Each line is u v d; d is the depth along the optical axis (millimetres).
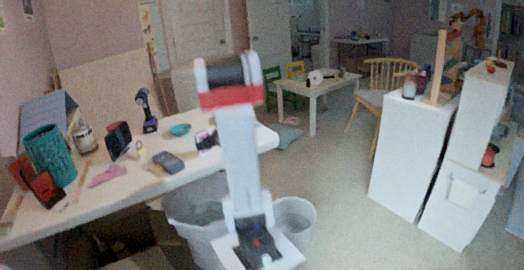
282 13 3371
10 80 995
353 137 2393
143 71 2139
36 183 647
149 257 976
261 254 456
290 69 3849
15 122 984
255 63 329
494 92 756
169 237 1126
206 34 2966
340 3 4042
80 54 2198
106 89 1973
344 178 1834
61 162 745
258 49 3253
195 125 1183
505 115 1519
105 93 1969
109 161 925
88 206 671
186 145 1005
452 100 1151
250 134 336
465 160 952
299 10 6412
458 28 1050
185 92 1958
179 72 1890
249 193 404
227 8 2969
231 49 3221
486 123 822
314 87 2335
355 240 1299
